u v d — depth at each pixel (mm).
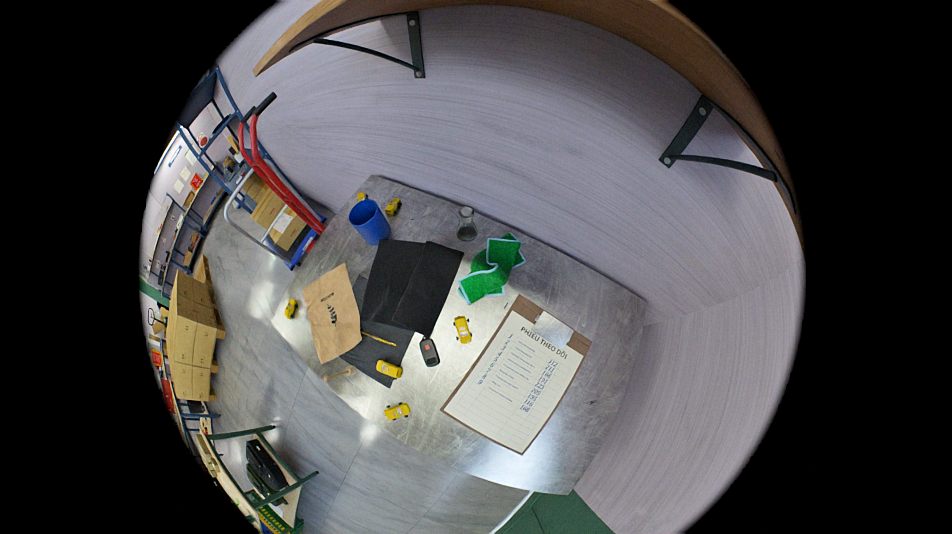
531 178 373
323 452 766
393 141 440
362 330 421
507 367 402
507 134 306
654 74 86
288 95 318
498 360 407
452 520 636
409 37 164
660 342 473
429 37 165
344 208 550
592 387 382
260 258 1267
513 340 423
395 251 495
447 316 443
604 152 240
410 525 583
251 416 721
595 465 399
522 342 421
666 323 481
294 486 389
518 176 385
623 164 236
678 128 123
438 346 419
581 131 233
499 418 361
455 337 427
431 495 728
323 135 508
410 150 450
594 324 437
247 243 1333
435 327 434
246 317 1056
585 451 320
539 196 405
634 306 452
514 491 747
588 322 439
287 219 1059
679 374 325
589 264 510
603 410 358
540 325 427
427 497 719
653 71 84
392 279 468
